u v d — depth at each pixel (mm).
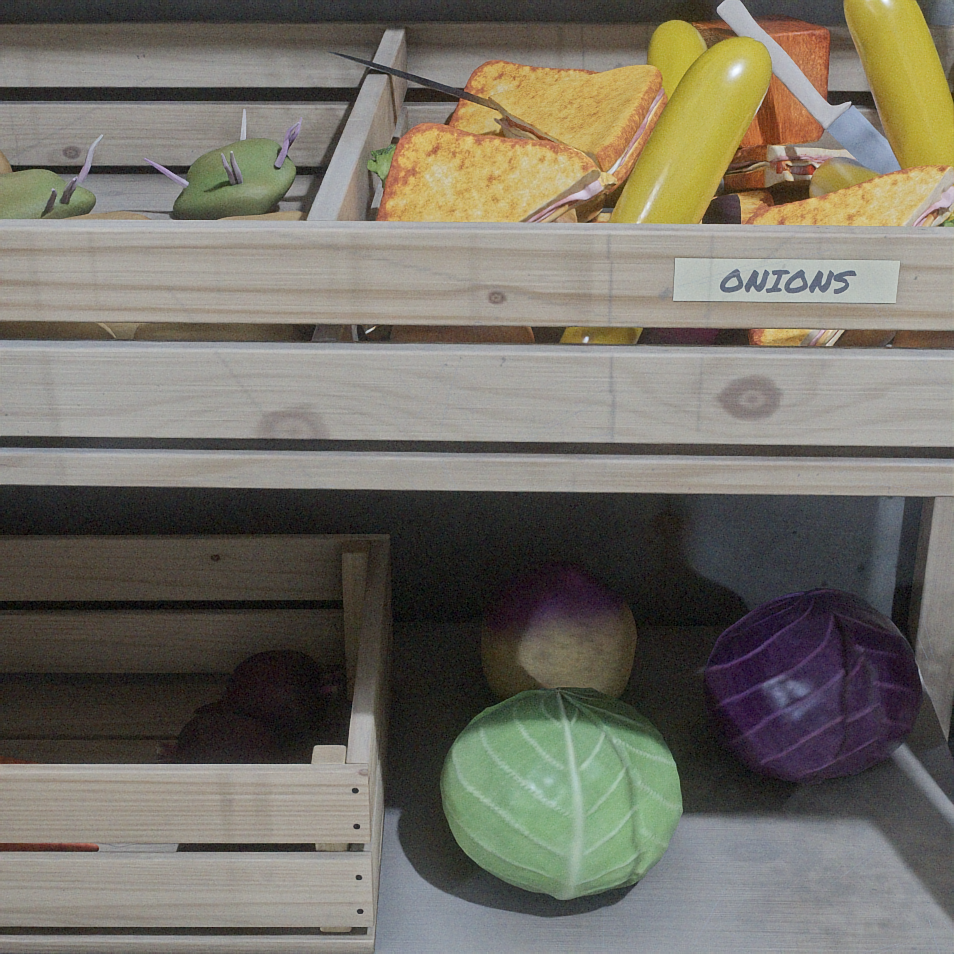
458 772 1043
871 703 1126
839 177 983
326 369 782
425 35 1189
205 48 1198
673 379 779
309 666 1217
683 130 805
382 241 755
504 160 840
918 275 753
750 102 806
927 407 781
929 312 761
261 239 756
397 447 811
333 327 805
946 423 784
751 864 1125
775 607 1176
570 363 777
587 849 1015
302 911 1028
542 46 1190
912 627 1378
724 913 1080
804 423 786
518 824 1012
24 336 823
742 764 1190
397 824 1165
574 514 1380
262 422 795
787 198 1189
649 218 813
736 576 1400
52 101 1228
